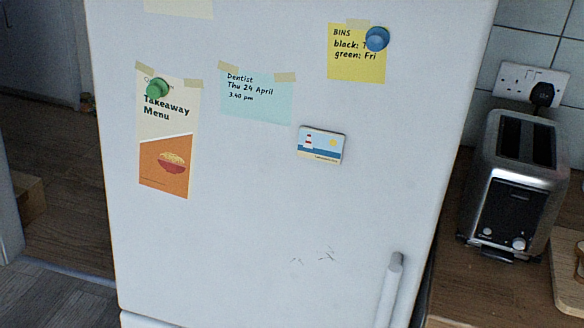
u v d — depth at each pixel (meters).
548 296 1.013
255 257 0.963
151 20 0.790
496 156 1.034
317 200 0.868
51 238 2.342
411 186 0.811
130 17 0.797
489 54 1.300
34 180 2.391
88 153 2.875
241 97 0.812
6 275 2.155
